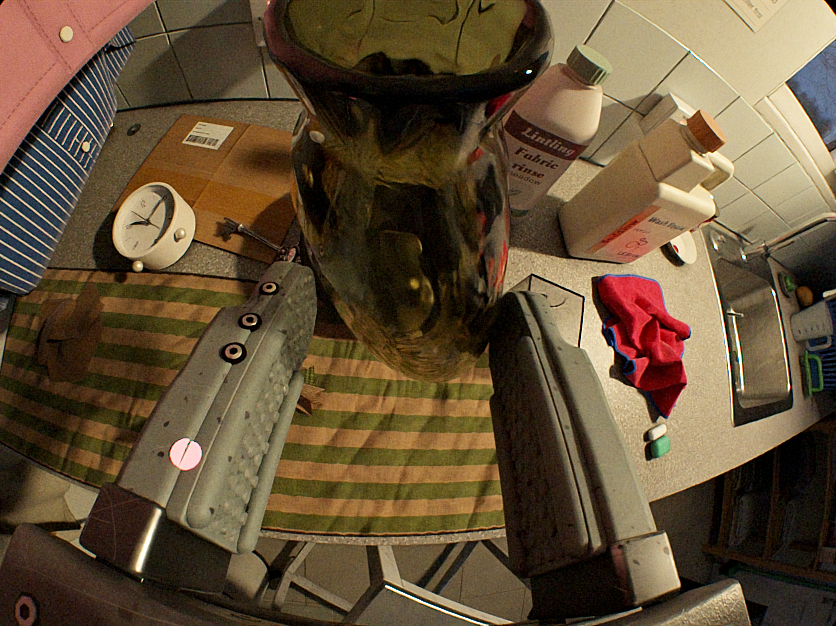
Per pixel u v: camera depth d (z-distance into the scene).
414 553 1.075
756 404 0.486
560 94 0.225
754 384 0.664
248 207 0.362
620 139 0.450
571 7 0.250
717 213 0.464
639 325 0.401
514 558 0.052
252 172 0.375
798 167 0.330
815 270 0.664
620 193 0.316
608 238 0.370
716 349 0.477
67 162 0.154
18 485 0.198
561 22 0.275
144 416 0.278
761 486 1.071
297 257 0.355
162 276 0.321
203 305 0.325
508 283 0.407
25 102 0.059
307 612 0.883
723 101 0.296
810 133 0.281
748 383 0.687
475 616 0.306
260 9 0.239
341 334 0.349
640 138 0.435
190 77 0.346
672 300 0.474
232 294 0.335
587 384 0.059
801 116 0.263
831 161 0.299
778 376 0.582
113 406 0.270
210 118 0.387
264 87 0.395
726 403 0.451
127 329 0.296
